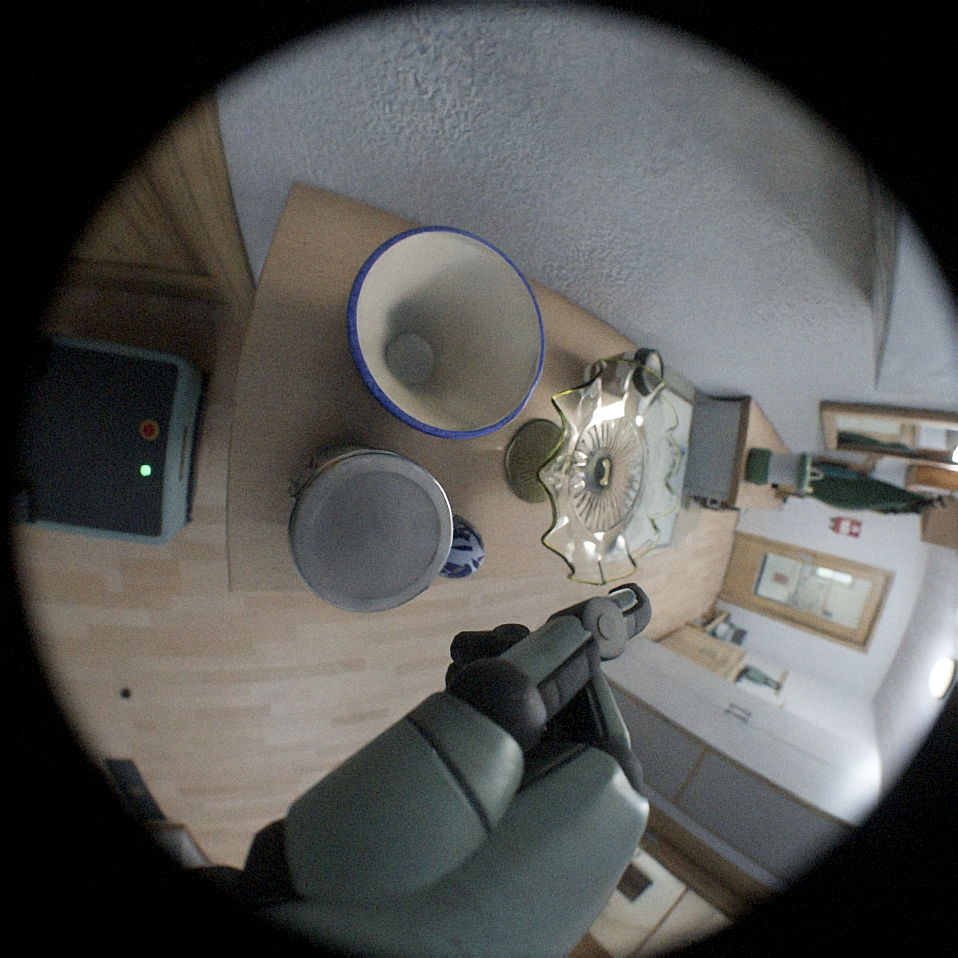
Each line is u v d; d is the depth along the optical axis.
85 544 0.566
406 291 0.213
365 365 0.169
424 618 1.327
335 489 0.161
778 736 1.278
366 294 0.170
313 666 1.071
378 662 1.231
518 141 0.168
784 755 1.126
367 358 0.180
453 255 0.200
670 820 1.246
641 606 0.087
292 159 0.177
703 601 3.529
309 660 1.059
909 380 0.159
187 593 0.785
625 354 0.382
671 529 0.685
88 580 0.573
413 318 0.256
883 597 2.128
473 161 0.193
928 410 0.313
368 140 0.168
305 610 1.033
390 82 0.118
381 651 1.232
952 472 0.483
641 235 0.250
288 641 1.006
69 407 0.382
